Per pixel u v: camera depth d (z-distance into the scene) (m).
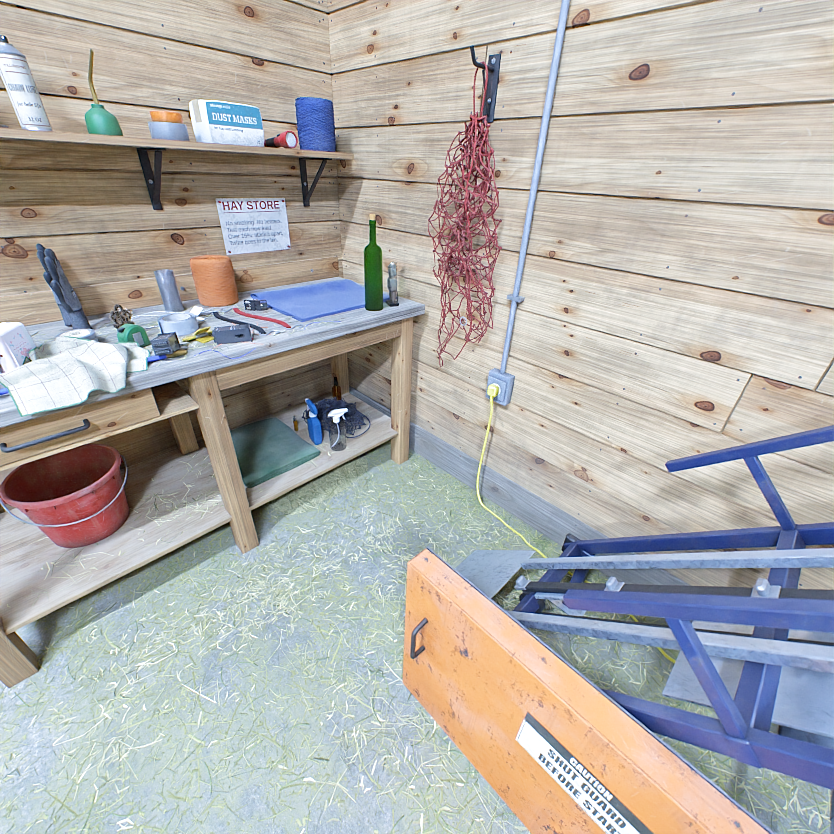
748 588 0.745
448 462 2.036
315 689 1.197
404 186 1.611
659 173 1.010
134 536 1.400
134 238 1.437
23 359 0.992
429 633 0.933
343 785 1.013
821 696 0.636
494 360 1.595
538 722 0.735
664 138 0.979
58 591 1.212
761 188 0.890
